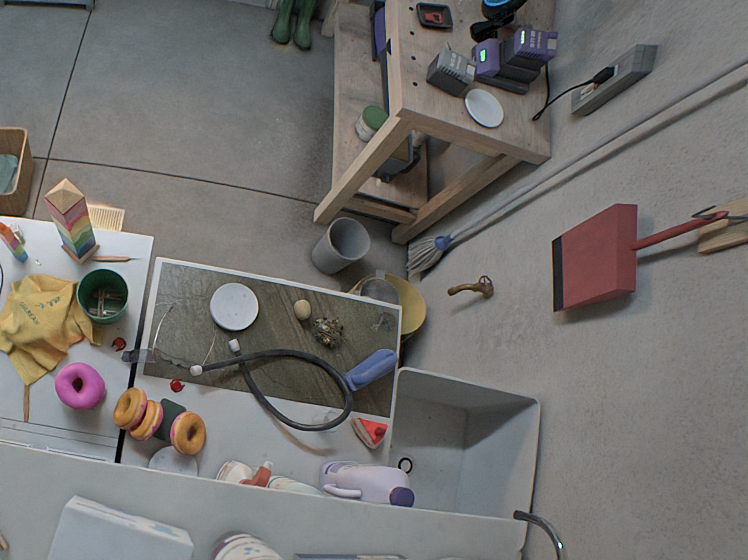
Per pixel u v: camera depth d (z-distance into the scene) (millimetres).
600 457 874
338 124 1803
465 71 1035
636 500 781
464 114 1111
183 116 2058
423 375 1105
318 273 1989
